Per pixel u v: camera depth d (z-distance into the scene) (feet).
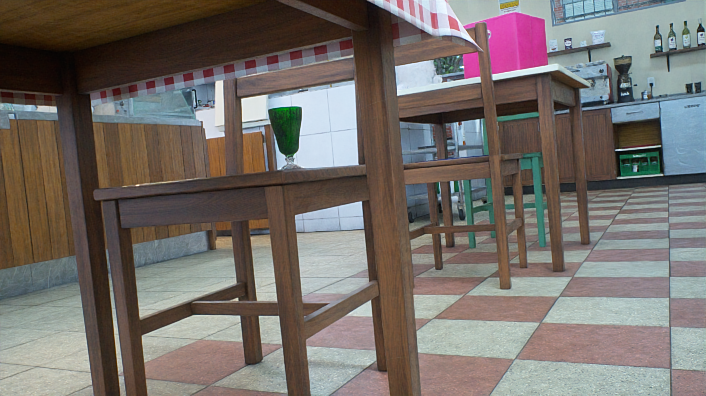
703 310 5.023
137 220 3.467
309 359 4.706
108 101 4.196
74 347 5.800
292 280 3.073
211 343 5.464
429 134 18.112
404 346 2.967
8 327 7.058
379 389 3.919
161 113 20.785
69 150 3.917
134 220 3.476
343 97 14.744
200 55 3.432
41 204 9.835
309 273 8.895
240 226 4.654
